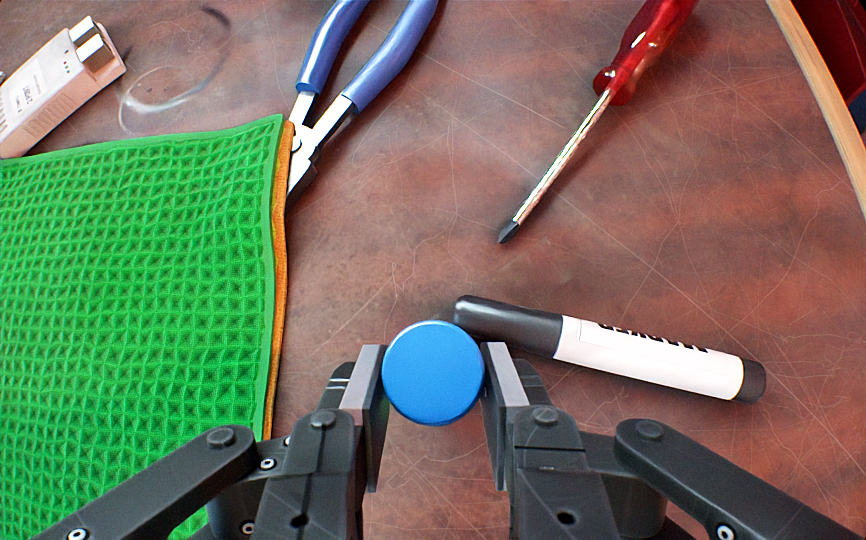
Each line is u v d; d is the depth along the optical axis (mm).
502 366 109
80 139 261
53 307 219
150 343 208
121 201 236
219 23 277
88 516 58
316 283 215
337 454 75
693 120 222
